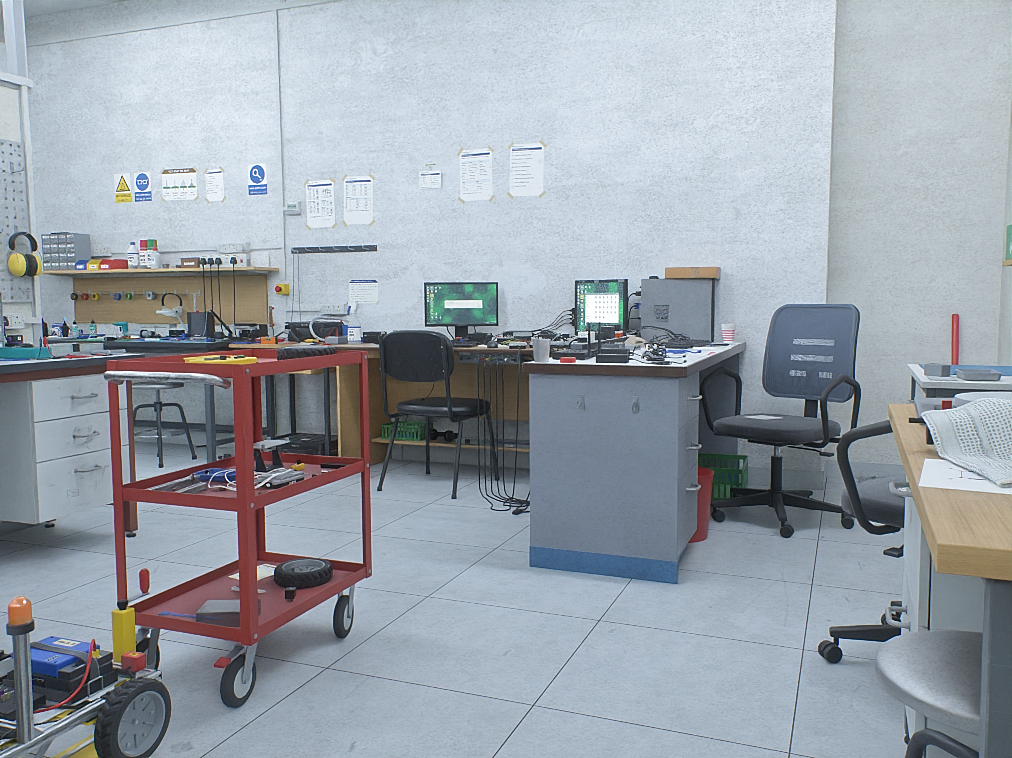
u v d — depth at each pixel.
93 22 6.031
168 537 3.652
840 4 4.583
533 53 4.869
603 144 4.764
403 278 5.301
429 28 5.093
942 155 4.465
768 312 4.514
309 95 5.438
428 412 4.446
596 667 2.334
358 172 5.355
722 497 4.303
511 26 4.904
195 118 5.781
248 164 5.653
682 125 4.596
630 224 4.746
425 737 1.967
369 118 5.293
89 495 3.428
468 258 5.126
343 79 5.337
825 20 4.297
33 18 6.230
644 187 4.700
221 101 5.691
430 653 2.431
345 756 1.889
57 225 6.322
